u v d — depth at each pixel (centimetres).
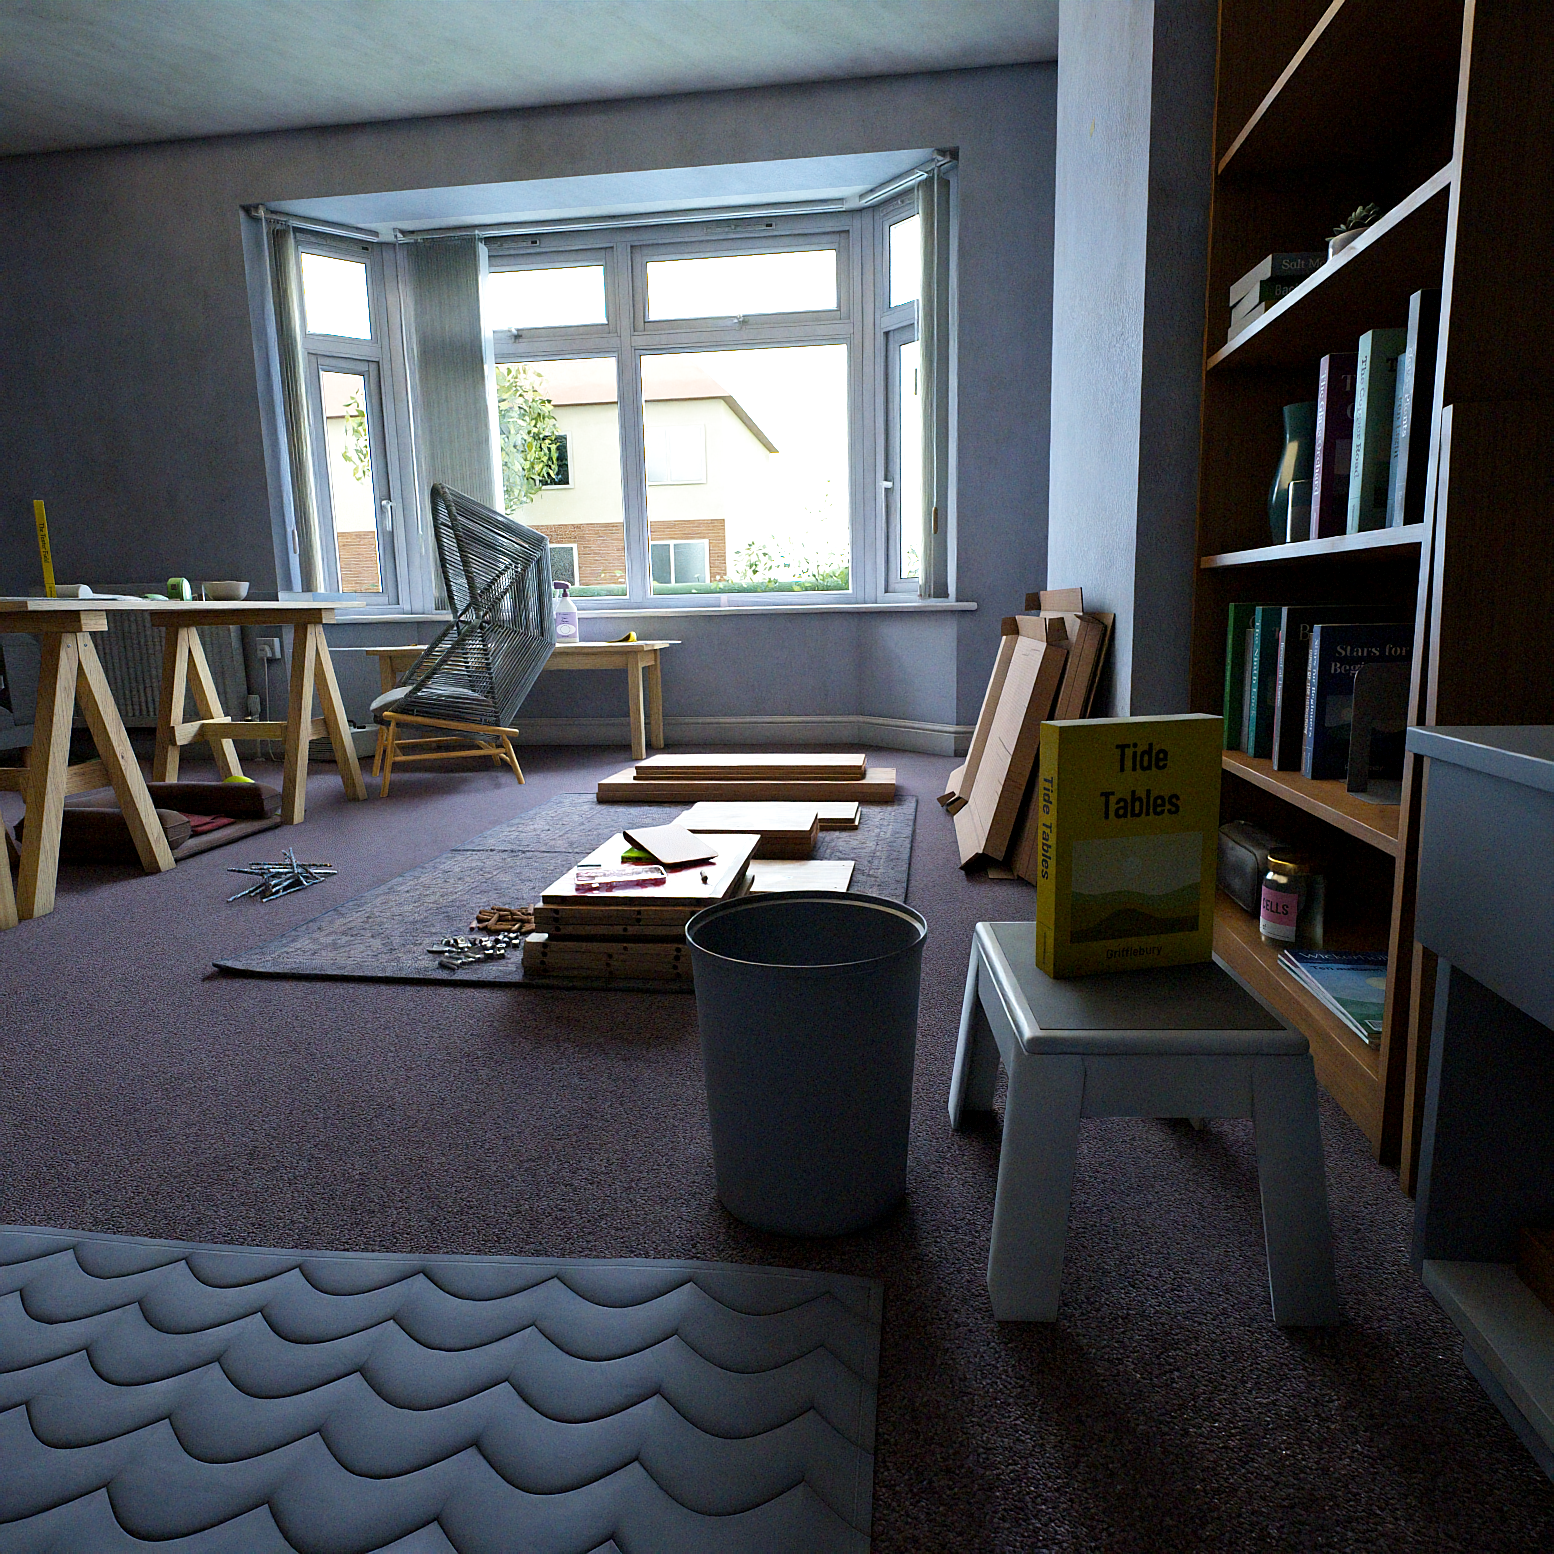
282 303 399.8
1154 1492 66.5
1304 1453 69.3
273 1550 63.5
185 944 184.0
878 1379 76.9
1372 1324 81.4
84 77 341.3
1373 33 119.8
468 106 367.6
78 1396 76.5
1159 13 160.8
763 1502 66.2
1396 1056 102.1
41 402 412.7
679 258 423.8
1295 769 143.3
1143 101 168.2
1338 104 137.1
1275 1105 80.6
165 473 411.1
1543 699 91.6
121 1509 66.6
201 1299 87.2
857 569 433.1
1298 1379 75.9
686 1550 62.9
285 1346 81.3
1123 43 183.6
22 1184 106.2
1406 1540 62.7
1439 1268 73.4
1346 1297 84.6
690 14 313.8
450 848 254.9
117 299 401.3
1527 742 62.0
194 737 304.4
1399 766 134.6
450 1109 120.4
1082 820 91.3
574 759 403.7
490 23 316.0
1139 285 171.6
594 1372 77.8
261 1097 124.5
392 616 439.8
